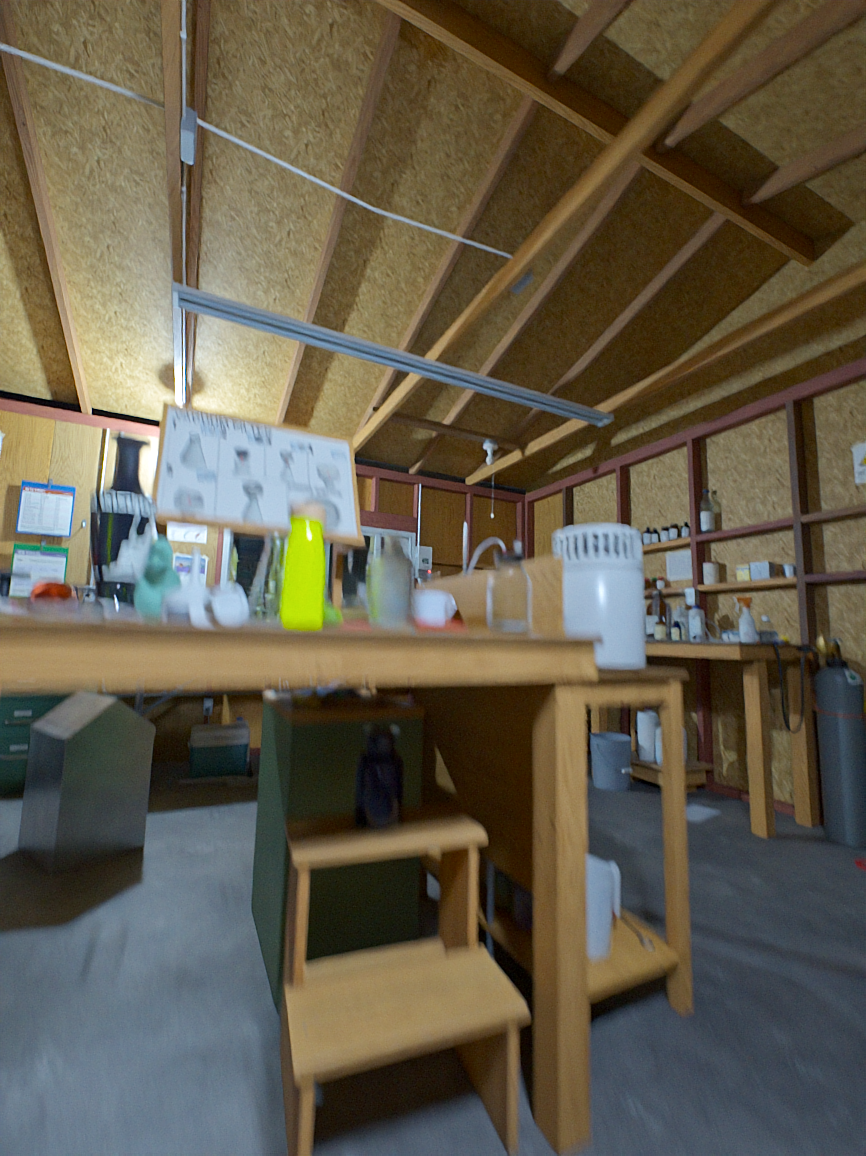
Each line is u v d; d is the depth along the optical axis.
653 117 1.377
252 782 2.884
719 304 3.137
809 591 2.622
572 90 2.014
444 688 1.567
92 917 1.504
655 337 3.337
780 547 2.814
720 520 3.147
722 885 1.807
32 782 1.952
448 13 1.763
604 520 4.037
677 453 3.468
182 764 3.279
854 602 2.483
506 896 1.354
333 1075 0.983
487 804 1.306
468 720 1.423
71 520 3.201
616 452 3.976
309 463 1.217
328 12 1.781
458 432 3.671
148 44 1.812
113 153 2.104
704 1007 1.194
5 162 2.096
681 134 2.093
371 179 2.291
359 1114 0.904
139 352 3.044
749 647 2.317
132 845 1.971
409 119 2.095
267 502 1.114
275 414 3.665
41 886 1.678
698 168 2.355
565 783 0.916
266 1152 0.834
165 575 0.964
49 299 2.674
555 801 0.910
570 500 4.377
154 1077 0.969
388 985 0.911
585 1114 0.866
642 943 1.219
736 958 1.385
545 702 0.955
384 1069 1.000
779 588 2.803
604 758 2.968
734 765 2.953
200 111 1.933
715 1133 0.886
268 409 3.609
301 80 1.946
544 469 4.713
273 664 0.695
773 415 2.904
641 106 2.092
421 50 1.899
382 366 3.338
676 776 1.235
